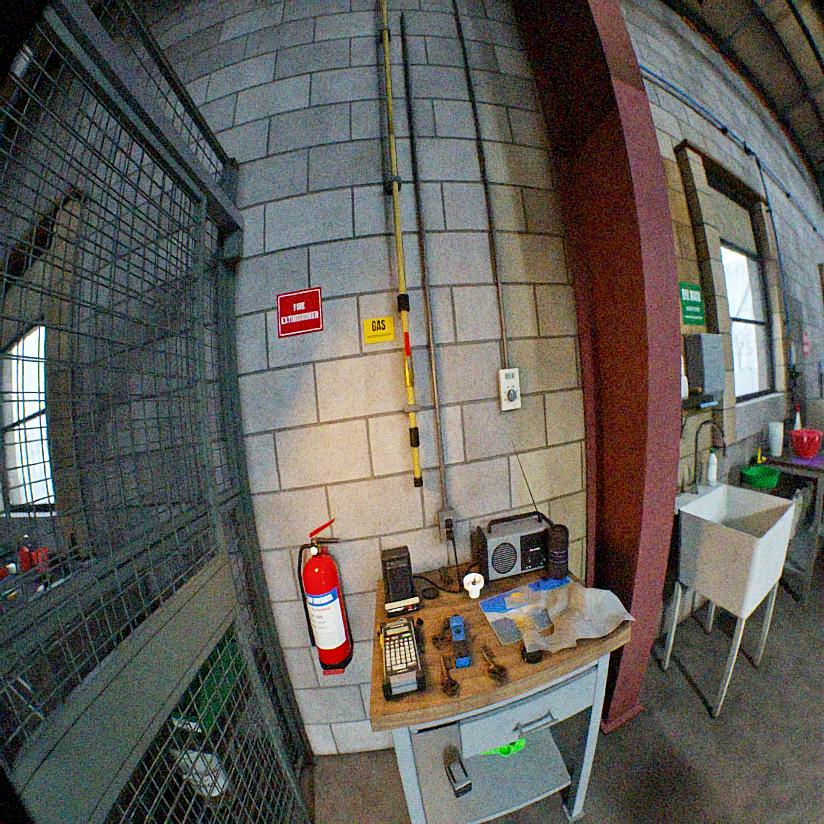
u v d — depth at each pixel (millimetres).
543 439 1255
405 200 1117
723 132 1450
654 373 875
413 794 638
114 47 198
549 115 1180
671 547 1438
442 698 606
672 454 934
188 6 811
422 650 758
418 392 1162
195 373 702
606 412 1248
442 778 912
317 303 1083
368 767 1117
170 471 1007
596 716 724
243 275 1028
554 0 928
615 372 1160
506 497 1239
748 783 469
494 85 1148
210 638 596
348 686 1172
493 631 801
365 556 1158
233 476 985
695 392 1266
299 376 1087
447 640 795
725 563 917
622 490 1168
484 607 911
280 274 1053
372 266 1110
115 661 291
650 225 812
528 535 1037
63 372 810
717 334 1291
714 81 1466
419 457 1118
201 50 882
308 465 1108
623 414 1134
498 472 1229
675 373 895
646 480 920
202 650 552
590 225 1172
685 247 1374
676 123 1355
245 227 1016
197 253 682
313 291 1078
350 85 1046
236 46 923
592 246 1188
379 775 1078
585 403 1264
